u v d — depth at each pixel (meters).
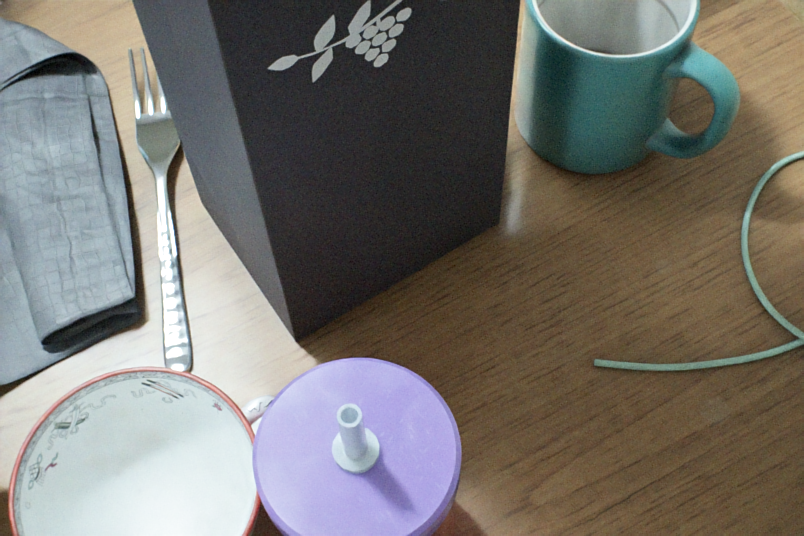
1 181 0.569
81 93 0.605
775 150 0.592
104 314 0.544
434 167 0.490
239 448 0.486
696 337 0.543
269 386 0.537
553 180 0.587
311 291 0.514
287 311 0.517
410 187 0.491
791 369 0.534
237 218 0.500
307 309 0.526
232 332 0.550
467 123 0.477
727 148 0.593
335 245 0.493
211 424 0.496
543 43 0.518
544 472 0.513
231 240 0.559
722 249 0.565
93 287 0.543
